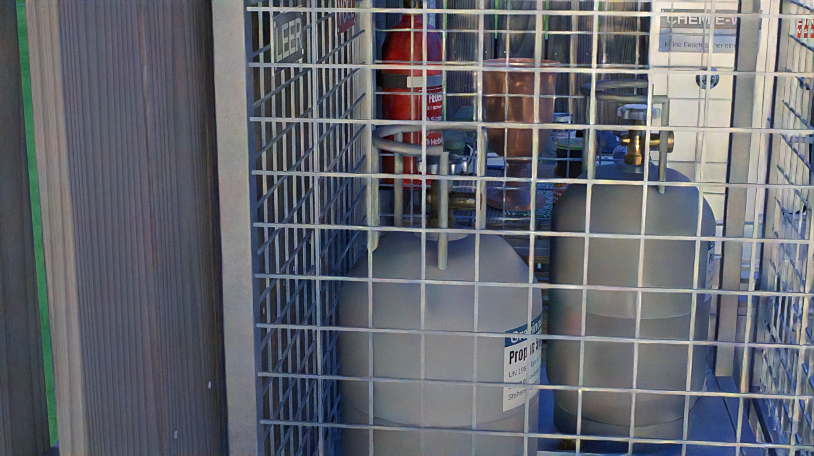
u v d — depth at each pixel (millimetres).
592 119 1085
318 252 1145
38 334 920
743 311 3368
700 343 1125
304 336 1652
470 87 3870
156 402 1008
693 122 3687
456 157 1336
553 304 1724
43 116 794
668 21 3617
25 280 894
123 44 901
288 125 1362
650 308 1634
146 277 972
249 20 1103
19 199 879
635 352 1135
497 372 1299
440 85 2158
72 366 838
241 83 1098
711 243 1668
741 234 1921
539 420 1811
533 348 1338
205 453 1165
